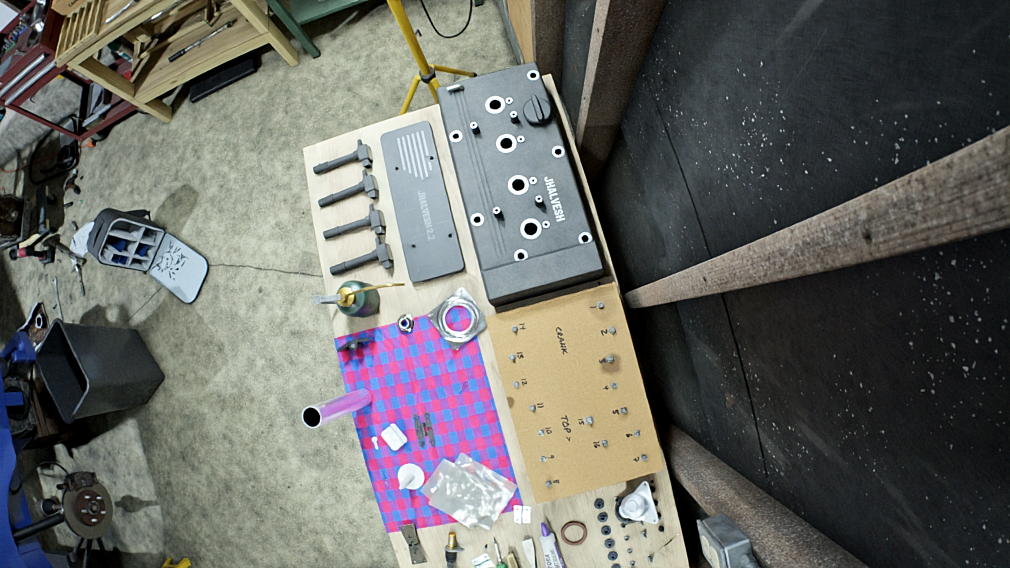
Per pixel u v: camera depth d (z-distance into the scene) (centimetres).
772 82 40.5
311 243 188.4
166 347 186.7
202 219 194.5
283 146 196.5
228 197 195.0
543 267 87.5
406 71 197.3
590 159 119.0
